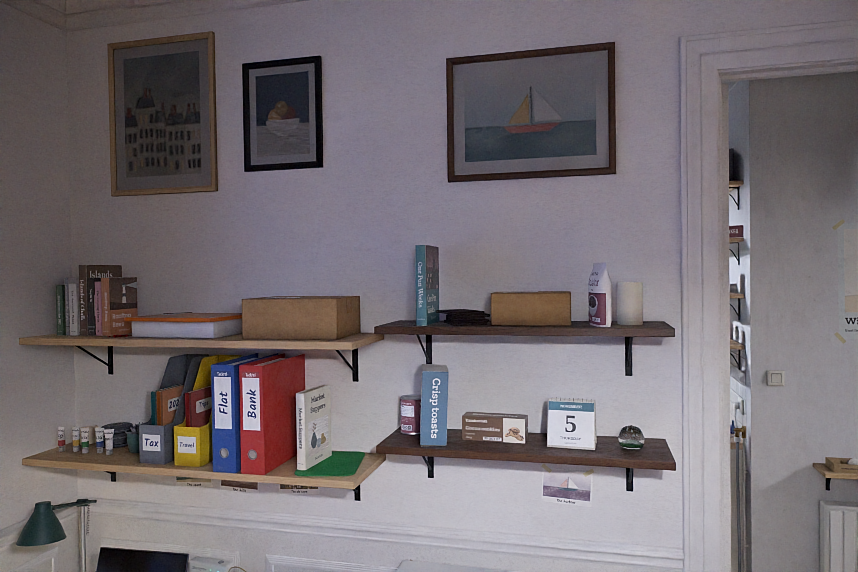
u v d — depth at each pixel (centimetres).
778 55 175.4
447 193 199.7
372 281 206.4
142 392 228.7
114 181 228.0
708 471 182.2
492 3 194.9
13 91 211.8
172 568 202.8
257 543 218.8
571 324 178.4
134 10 224.3
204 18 219.3
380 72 204.2
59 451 214.0
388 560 207.2
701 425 181.5
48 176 225.2
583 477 191.3
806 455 332.5
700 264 180.6
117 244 229.9
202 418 207.6
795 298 332.1
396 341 204.9
